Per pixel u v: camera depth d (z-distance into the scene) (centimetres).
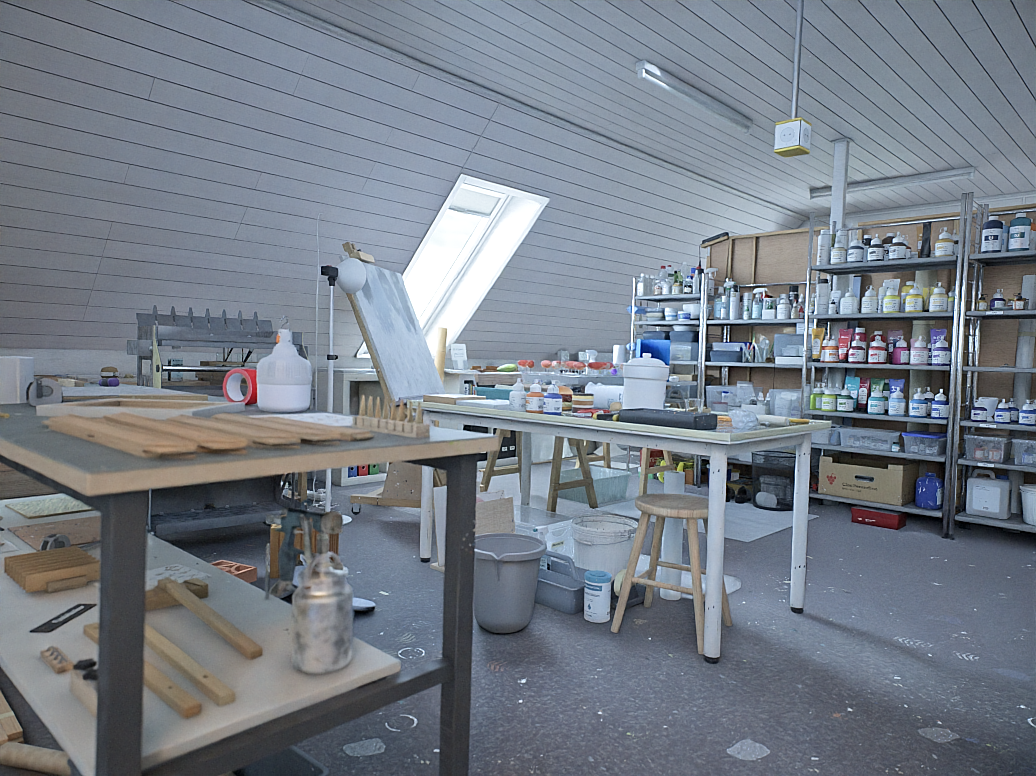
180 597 140.7
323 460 102.4
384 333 426.7
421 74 391.7
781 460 452.5
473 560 127.8
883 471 423.3
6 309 371.8
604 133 497.0
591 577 255.2
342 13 333.9
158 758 94.1
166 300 417.4
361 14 334.2
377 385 530.6
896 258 418.3
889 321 483.2
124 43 307.8
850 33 340.8
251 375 175.9
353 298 407.5
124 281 393.9
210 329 361.2
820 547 371.0
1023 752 181.3
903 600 292.3
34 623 135.2
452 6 323.5
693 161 560.8
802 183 621.5
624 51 364.9
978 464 389.4
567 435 264.2
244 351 481.0
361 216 444.8
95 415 139.7
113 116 327.3
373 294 433.4
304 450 102.3
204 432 105.4
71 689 109.1
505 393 336.7
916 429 456.3
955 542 392.4
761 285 535.6
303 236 433.3
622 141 514.0
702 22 332.2
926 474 418.4
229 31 325.2
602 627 251.4
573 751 172.7
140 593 87.5
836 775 167.2
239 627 134.8
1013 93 412.2
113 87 318.4
